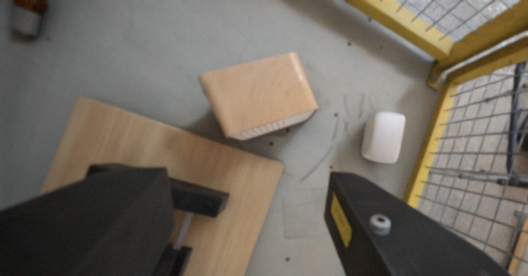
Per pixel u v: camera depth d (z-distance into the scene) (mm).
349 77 361
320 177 361
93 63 265
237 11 305
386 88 383
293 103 244
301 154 349
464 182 1520
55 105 258
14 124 249
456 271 60
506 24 273
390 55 380
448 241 72
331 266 380
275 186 320
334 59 351
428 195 1439
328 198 105
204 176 292
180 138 280
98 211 55
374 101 378
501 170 1616
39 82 252
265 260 346
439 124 390
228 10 302
